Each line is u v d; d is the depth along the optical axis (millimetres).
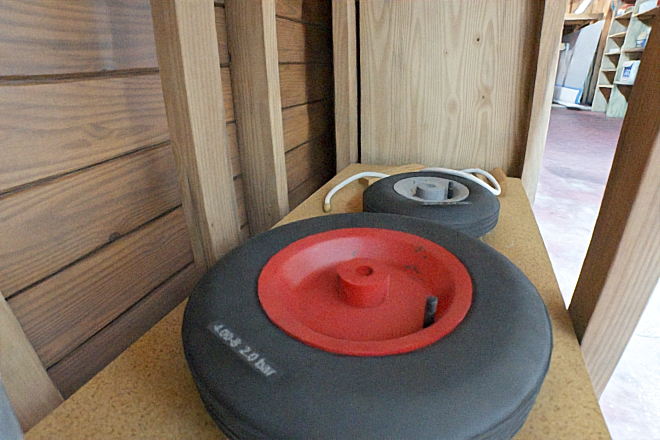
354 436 198
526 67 835
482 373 226
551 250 916
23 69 354
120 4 451
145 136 538
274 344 265
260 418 214
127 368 337
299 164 1092
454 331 273
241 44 678
